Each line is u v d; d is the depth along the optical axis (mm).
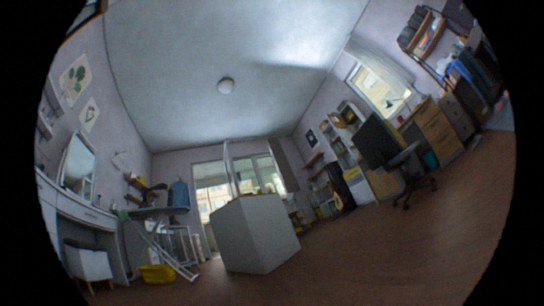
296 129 4281
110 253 402
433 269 120
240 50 1767
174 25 972
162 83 1609
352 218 1697
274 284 665
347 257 673
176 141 2851
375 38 1469
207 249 2200
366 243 717
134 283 440
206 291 636
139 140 2094
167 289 561
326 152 3279
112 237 519
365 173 1778
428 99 826
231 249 1205
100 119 795
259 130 3785
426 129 899
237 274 1026
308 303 359
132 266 727
